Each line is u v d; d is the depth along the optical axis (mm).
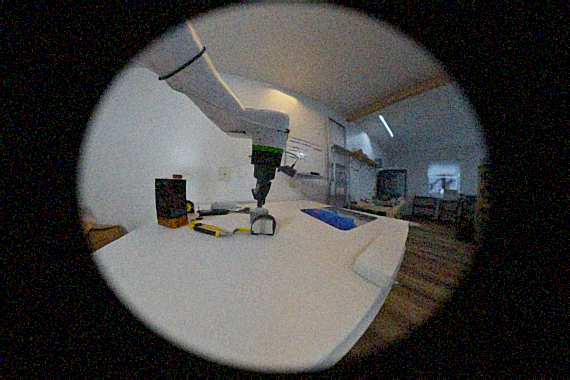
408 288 471
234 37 344
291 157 993
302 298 100
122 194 364
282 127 254
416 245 1032
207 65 102
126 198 379
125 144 356
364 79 735
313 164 1139
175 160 548
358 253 191
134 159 402
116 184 340
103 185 286
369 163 1931
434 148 1837
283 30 336
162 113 461
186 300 71
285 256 197
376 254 145
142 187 440
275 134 251
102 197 281
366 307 73
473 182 1029
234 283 117
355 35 319
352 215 492
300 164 1048
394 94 835
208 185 667
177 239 200
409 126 1372
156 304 50
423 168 2241
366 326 76
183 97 514
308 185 1121
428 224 1619
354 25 249
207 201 650
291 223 399
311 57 562
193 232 252
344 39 368
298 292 110
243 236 273
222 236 259
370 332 257
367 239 247
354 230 316
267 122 236
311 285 121
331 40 393
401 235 193
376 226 330
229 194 740
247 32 326
